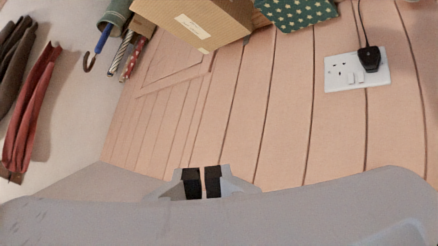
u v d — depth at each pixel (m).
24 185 1.035
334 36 0.459
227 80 0.700
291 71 0.527
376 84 0.343
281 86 0.535
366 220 0.055
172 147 0.787
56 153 1.212
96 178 1.011
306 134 0.441
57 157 1.214
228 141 0.601
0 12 0.903
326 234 0.055
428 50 0.264
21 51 0.967
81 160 1.322
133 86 1.378
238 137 0.580
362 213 0.058
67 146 1.267
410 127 0.275
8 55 0.910
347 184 0.076
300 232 0.058
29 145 1.029
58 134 1.232
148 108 1.063
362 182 0.075
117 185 0.834
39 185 1.107
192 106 0.790
